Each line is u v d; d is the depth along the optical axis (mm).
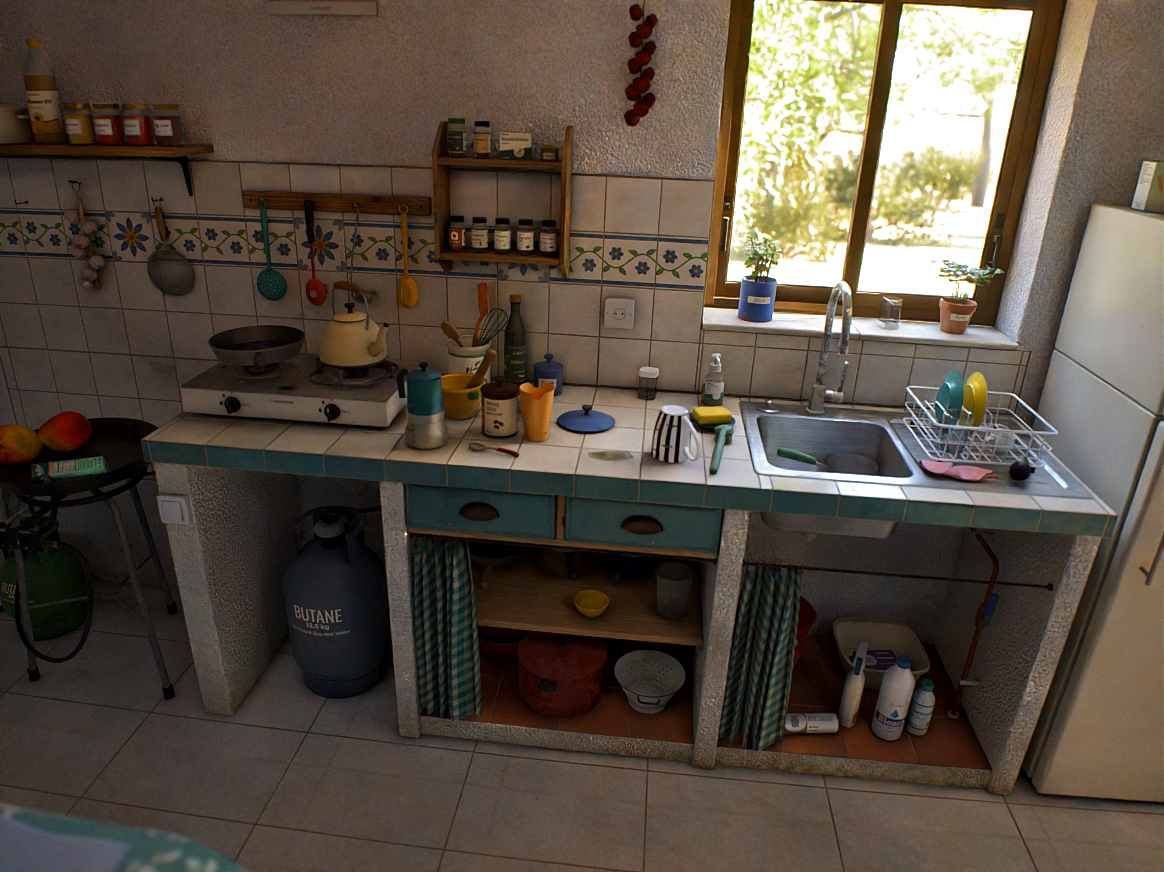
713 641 2053
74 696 2384
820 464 2220
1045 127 2161
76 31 2195
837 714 2347
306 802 2068
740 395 2405
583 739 2256
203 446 1951
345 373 2103
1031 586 1927
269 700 2415
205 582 2156
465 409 2133
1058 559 1907
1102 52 1953
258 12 2130
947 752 2212
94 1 2160
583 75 2111
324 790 2108
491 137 2199
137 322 2520
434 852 1946
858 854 1977
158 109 2261
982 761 2182
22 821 947
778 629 2104
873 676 2407
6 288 2522
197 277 2439
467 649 2184
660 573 2473
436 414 1948
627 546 1970
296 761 2196
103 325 2537
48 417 2697
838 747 2223
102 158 2323
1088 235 2069
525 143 2106
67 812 1993
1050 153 2125
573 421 2124
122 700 2380
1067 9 2059
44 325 2560
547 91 2136
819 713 2275
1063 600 1901
